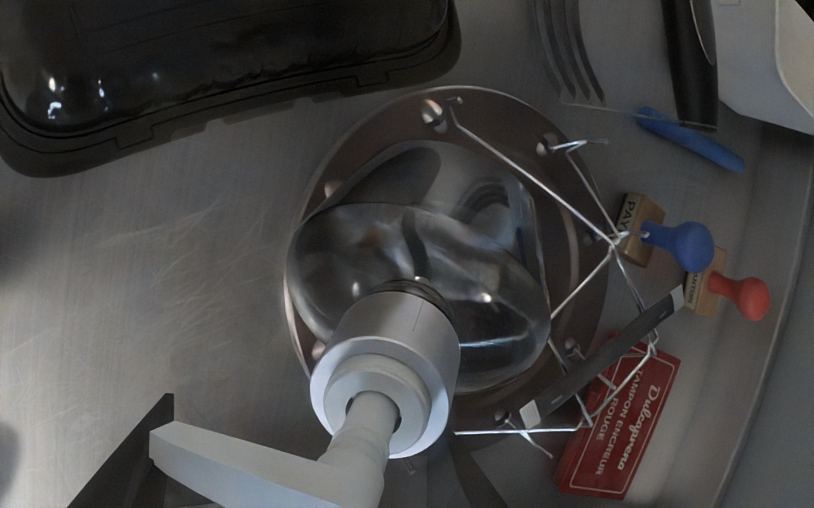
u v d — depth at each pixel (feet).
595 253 1.135
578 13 0.860
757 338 1.277
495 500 0.321
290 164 0.922
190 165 0.880
